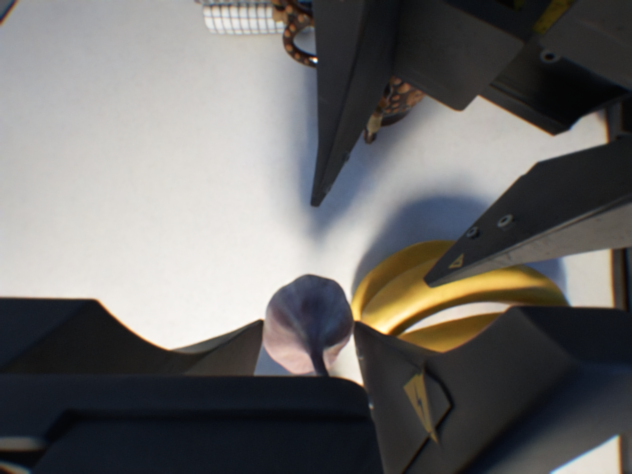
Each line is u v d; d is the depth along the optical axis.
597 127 0.239
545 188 0.083
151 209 0.247
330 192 0.240
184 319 0.218
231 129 0.265
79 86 0.294
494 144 0.242
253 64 0.286
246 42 0.295
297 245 0.229
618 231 0.058
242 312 0.217
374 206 0.233
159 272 0.230
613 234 0.059
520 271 0.148
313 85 0.273
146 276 0.230
